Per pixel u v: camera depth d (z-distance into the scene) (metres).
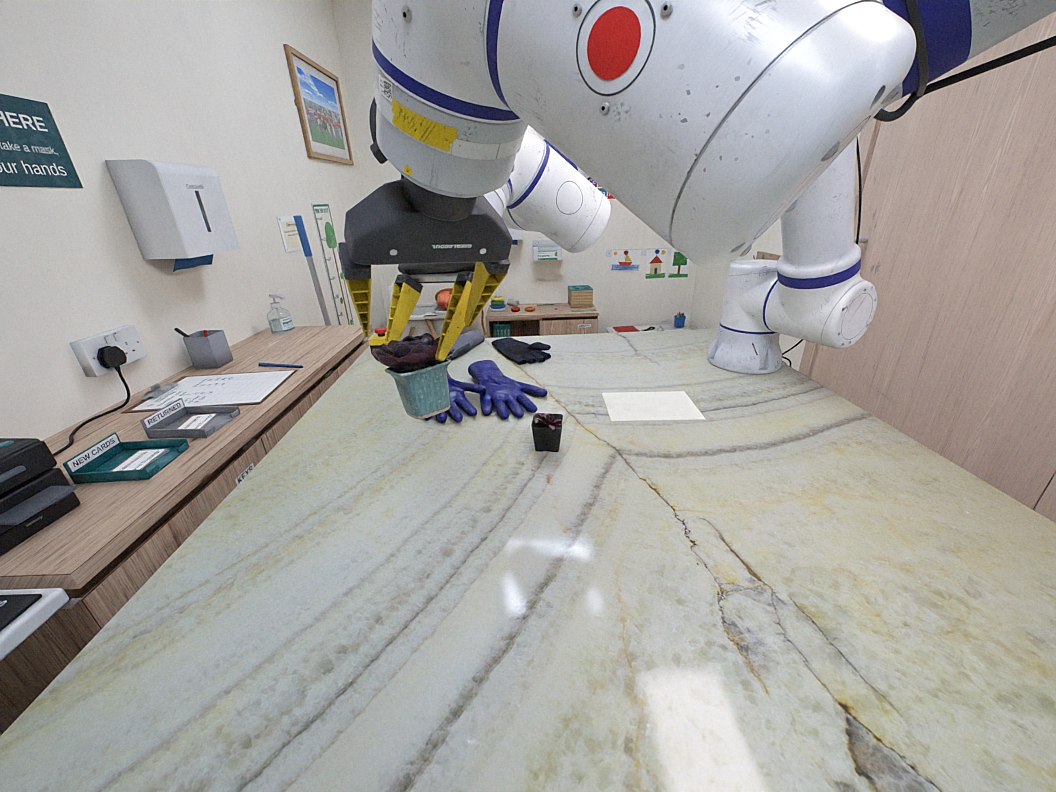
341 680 0.439
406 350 0.462
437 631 0.486
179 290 1.258
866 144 1.471
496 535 0.623
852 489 0.697
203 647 0.476
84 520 0.657
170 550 0.730
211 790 0.359
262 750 0.384
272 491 0.733
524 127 0.263
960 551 0.573
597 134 0.170
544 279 3.004
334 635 0.485
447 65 0.211
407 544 0.611
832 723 0.392
